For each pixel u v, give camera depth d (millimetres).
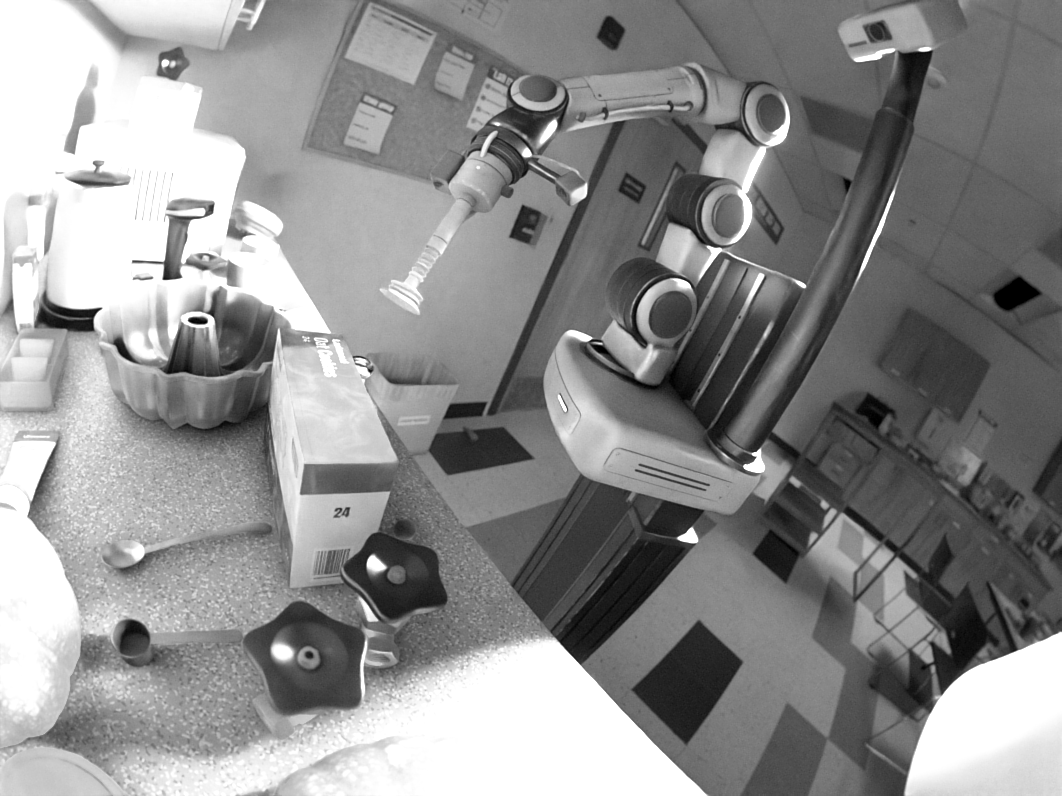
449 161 411
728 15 1568
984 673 84
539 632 380
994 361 2674
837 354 4104
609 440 446
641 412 493
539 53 1508
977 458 2796
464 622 362
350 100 1221
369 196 1485
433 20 1189
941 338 2978
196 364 436
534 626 385
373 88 1240
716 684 1347
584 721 301
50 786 60
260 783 168
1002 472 2538
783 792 884
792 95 2011
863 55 318
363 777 152
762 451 4180
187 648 225
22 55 217
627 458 451
